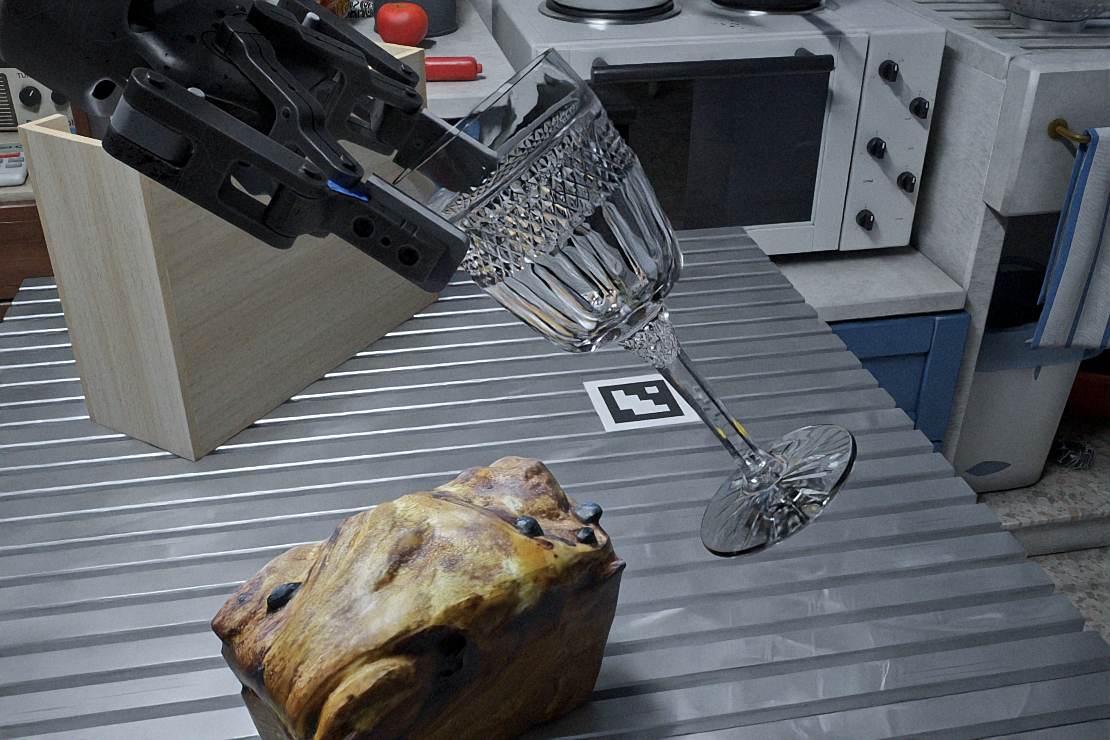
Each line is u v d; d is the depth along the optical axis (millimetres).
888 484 833
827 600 711
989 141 1430
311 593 520
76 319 842
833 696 639
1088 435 2029
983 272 1515
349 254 949
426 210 335
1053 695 640
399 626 504
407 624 505
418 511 562
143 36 319
